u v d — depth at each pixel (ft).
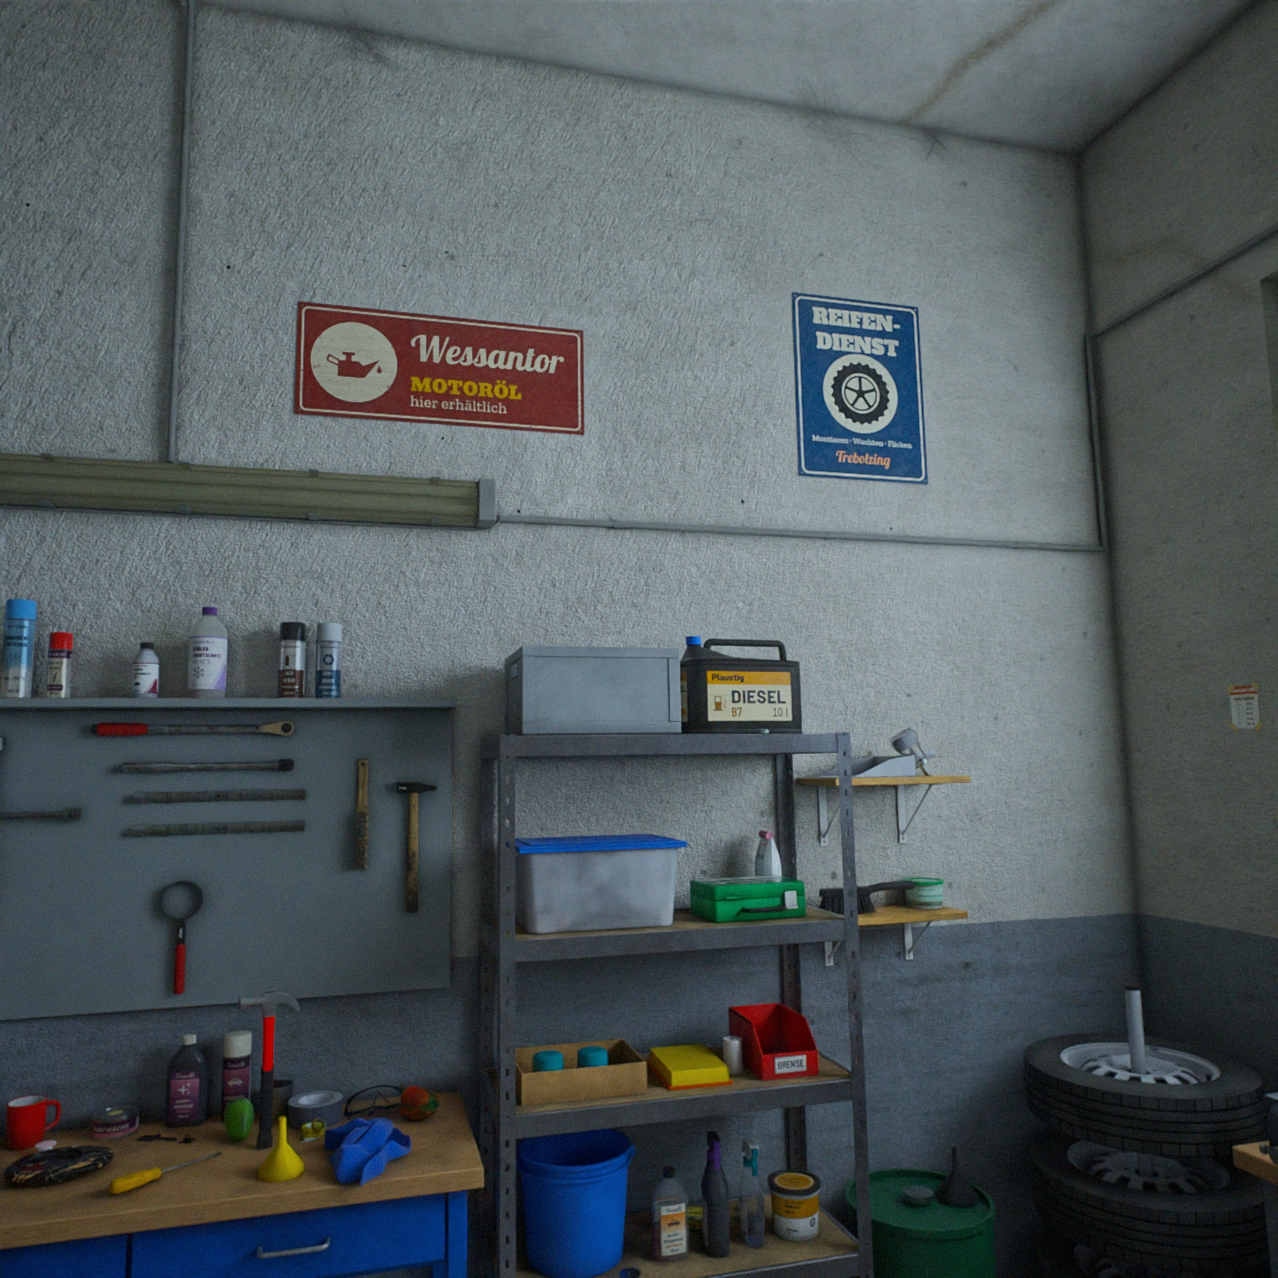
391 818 8.465
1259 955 8.983
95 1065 7.712
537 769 8.918
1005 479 10.650
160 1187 6.494
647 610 9.389
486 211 9.473
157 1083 7.814
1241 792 9.200
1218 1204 7.867
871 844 9.690
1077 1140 9.274
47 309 8.325
